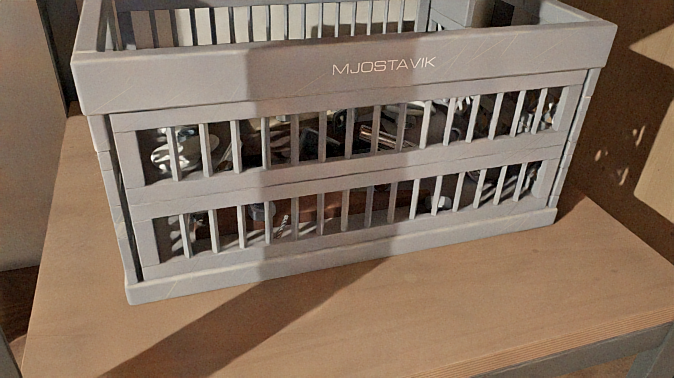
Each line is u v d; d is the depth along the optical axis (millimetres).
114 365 375
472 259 487
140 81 329
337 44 359
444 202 490
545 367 433
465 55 394
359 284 454
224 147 596
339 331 410
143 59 323
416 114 622
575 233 527
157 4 578
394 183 445
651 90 689
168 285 420
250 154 561
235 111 363
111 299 428
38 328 400
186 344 393
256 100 364
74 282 442
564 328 422
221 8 766
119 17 573
